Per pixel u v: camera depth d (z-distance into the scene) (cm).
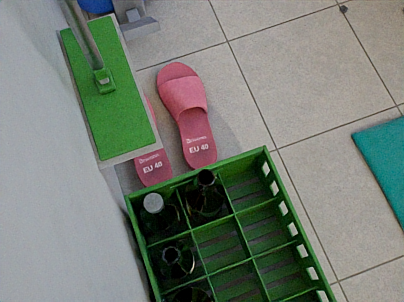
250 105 96.8
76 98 71.0
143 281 73.6
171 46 102.0
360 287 83.7
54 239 31.4
